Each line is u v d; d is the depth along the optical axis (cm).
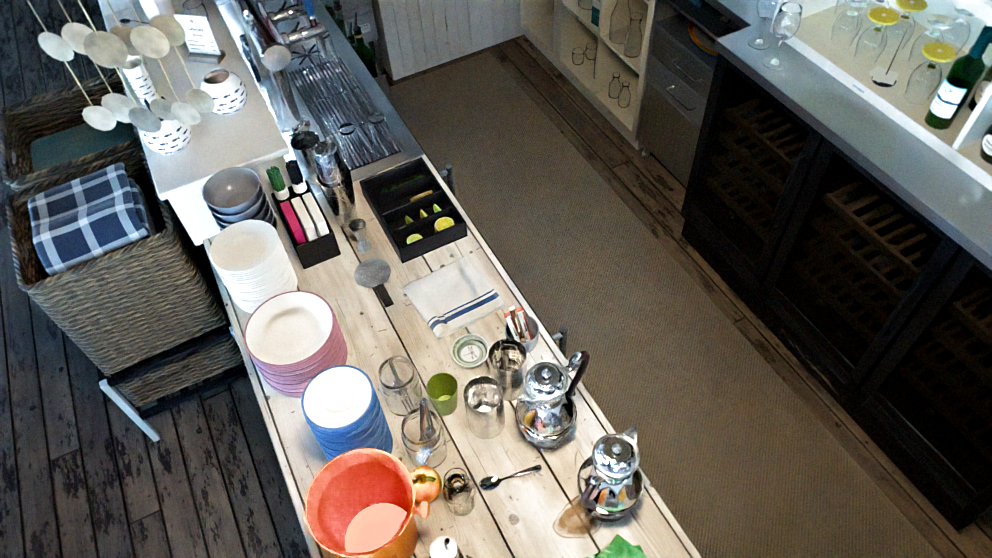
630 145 361.7
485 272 190.7
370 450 137.4
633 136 352.1
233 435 275.4
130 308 227.6
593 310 300.4
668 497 250.0
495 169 356.1
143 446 274.9
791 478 251.4
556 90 392.2
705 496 249.4
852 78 218.1
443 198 204.0
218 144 196.6
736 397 271.9
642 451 260.9
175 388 265.3
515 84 396.7
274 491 260.6
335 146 183.7
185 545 250.4
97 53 115.3
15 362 302.7
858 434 260.4
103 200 218.1
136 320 232.5
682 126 310.1
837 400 267.6
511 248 324.0
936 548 234.7
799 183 233.6
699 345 286.9
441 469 157.6
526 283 311.3
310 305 168.9
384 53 399.2
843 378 253.2
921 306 207.6
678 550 144.0
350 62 252.4
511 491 153.5
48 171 234.7
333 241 192.5
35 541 254.6
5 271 334.9
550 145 364.4
